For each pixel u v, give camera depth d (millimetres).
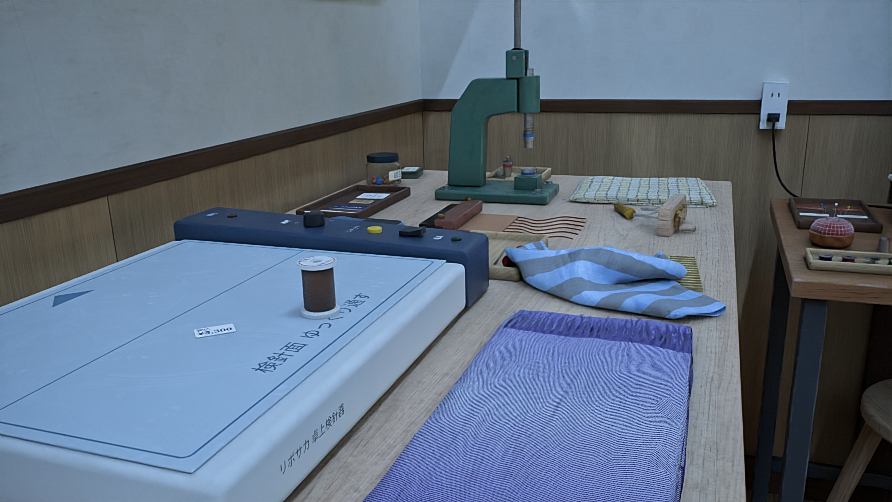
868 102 1507
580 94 1701
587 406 537
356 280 696
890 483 1562
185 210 1038
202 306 638
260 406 460
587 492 437
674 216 1049
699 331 708
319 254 784
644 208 1113
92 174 873
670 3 1587
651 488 444
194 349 549
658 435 502
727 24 1561
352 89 1484
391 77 1655
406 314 617
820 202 1446
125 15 908
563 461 470
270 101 1216
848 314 1636
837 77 1519
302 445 461
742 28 1553
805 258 1115
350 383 519
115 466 407
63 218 843
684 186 1308
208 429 435
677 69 1617
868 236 1235
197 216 882
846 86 1518
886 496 1666
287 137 1259
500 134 1791
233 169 1135
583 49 1672
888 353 1583
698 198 1213
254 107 1175
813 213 1376
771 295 1680
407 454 483
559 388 568
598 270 802
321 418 482
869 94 1508
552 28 1683
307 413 466
